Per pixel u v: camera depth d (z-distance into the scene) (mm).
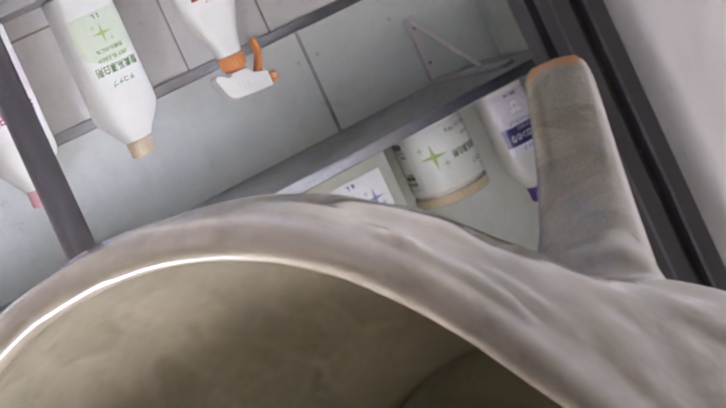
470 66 2370
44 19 2191
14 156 1975
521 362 106
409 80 2367
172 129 2229
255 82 2130
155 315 133
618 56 956
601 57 960
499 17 2387
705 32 920
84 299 114
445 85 2284
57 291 114
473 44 2413
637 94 956
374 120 2257
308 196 120
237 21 2288
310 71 2314
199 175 2232
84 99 2074
